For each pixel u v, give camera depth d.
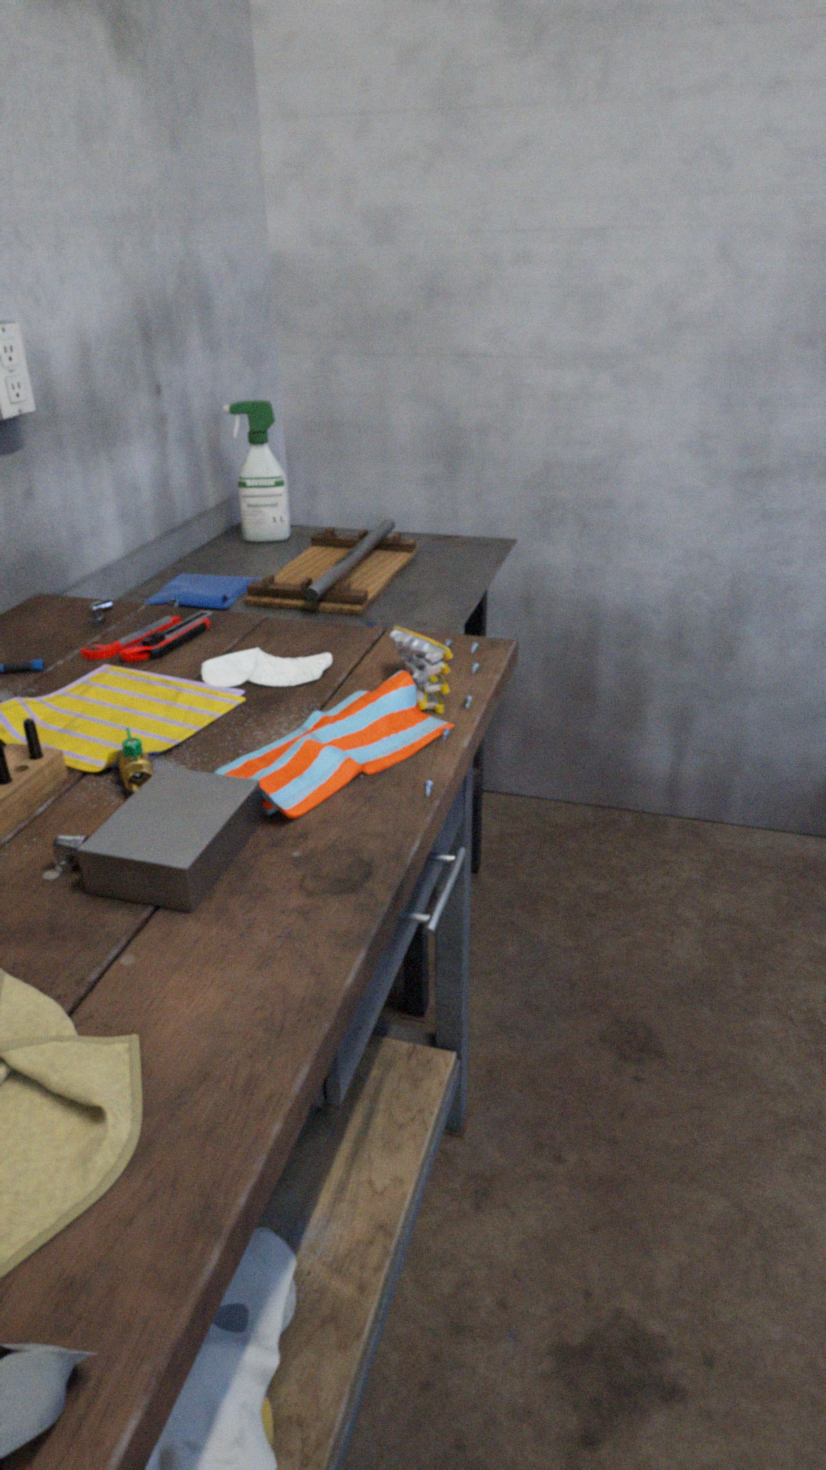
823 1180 1.521
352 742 0.985
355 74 1.894
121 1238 0.515
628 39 1.746
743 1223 1.458
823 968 1.950
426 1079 1.460
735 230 1.832
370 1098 1.430
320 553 1.830
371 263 2.045
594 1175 1.534
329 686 1.134
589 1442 1.202
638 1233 1.446
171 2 1.634
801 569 2.082
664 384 1.990
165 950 0.720
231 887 0.788
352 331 2.121
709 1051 1.759
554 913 2.118
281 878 0.798
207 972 0.698
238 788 0.842
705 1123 1.619
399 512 2.284
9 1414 0.413
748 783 2.350
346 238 2.037
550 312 1.989
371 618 1.550
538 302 1.987
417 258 2.015
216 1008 0.665
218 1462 0.960
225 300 1.929
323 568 1.748
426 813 0.883
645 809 2.465
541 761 2.488
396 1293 1.371
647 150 1.814
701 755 2.351
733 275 1.867
